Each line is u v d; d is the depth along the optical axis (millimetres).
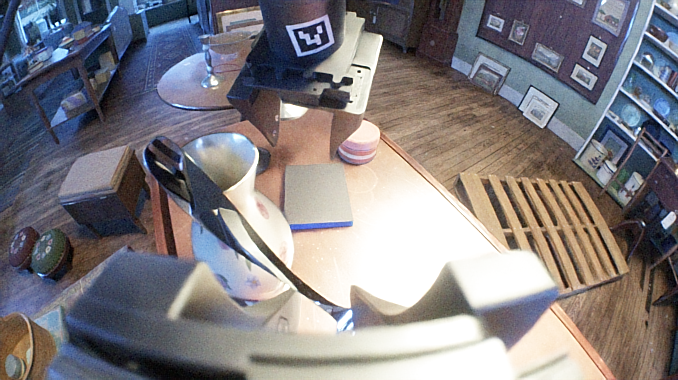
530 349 238
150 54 3103
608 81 1446
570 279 921
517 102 2443
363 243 352
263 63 163
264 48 169
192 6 4470
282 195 402
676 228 1010
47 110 2033
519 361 229
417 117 2001
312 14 128
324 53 161
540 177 1616
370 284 310
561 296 919
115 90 2258
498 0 2074
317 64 162
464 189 1445
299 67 161
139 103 2011
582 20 1413
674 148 981
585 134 1850
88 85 1495
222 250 162
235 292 185
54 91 2476
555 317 265
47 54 1244
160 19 5095
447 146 1760
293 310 109
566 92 1893
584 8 1335
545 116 2137
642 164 1340
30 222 966
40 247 729
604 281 911
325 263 327
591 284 886
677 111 869
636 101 1128
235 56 922
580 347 224
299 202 377
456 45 2850
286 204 373
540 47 1926
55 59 1200
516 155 1777
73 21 3686
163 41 3604
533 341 245
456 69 3000
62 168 1346
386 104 2105
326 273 317
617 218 1357
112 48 2224
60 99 2226
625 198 1434
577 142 1950
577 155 1808
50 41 2650
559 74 1875
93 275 755
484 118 2131
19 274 712
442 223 382
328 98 175
